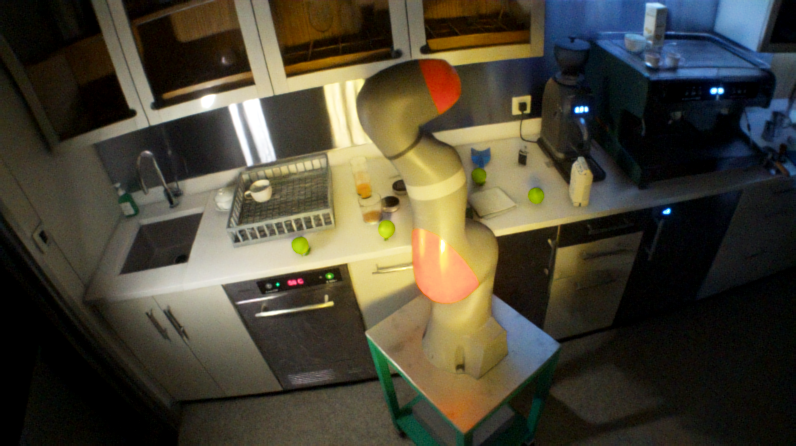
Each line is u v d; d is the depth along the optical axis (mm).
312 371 1947
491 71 1792
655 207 1623
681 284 2013
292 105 1753
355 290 1675
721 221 1759
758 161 1611
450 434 1578
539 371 1254
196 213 1848
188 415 2030
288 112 1770
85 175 1582
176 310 1573
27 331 2521
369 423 1966
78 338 1473
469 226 1051
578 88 1584
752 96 1452
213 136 1772
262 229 1664
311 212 1559
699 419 1733
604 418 1842
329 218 1669
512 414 1612
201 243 1637
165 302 1537
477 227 1056
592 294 1911
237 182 1769
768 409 1675
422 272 1006
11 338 2472
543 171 1778
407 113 844
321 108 1784
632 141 1720
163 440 1910
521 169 1802
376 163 1940
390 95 826
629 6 1654
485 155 1892
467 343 1178
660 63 1476
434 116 887
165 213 1828
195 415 2030
